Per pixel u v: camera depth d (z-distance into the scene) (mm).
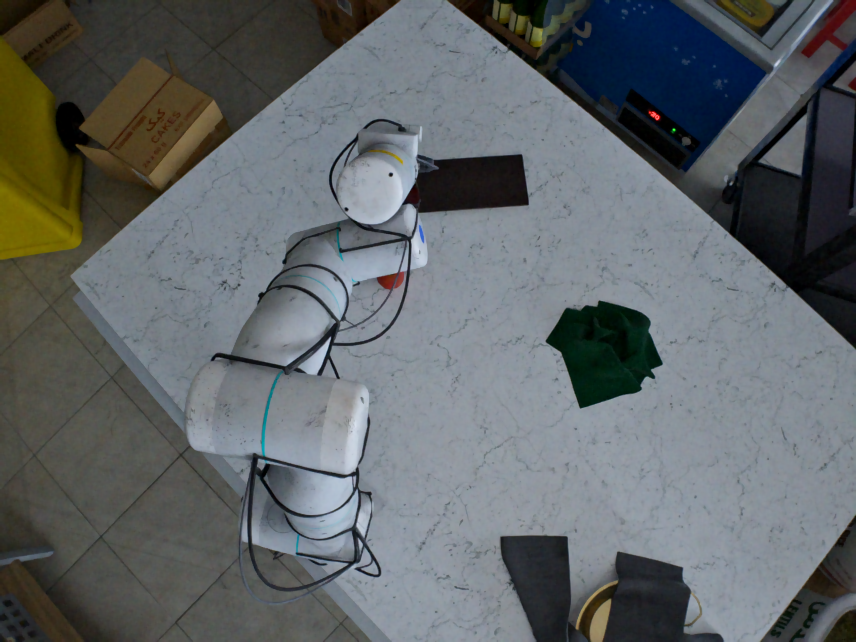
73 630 1757
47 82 2491
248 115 2435
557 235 1498
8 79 1919
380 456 1367
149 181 2118
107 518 2044
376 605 1288
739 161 2382
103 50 2528
